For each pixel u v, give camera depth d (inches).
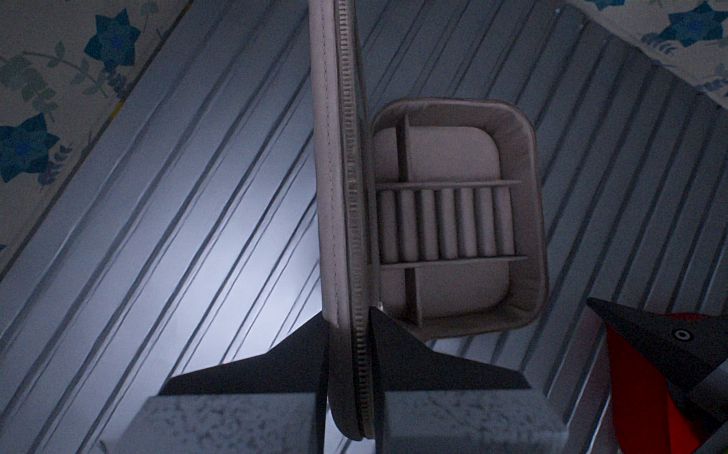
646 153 16.43
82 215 12.41
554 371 14.90
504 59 15.84
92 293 12.30
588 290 15.45
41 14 8.92
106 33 10.94
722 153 16.90
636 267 15.69
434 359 3.63
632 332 7.32
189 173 13.06
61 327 12.18
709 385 6.30
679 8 14.17
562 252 15.18
